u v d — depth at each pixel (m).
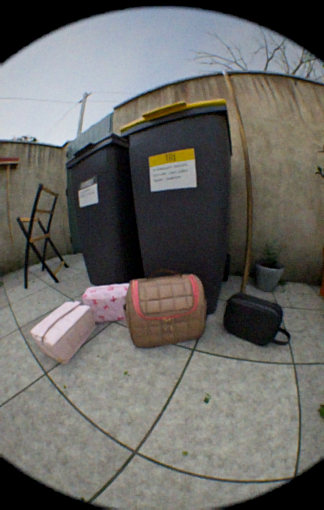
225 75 0.490
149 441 0.171
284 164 0.680
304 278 0.822
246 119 0.673
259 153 0.742
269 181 0.782
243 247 1.016
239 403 0.247
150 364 0.424
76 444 0.123
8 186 1.096
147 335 0.470
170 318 0.457
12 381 0.219
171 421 0.228
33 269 1.430
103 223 0.780
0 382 0.185
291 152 0.615
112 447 0.142
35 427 0.117
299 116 0.437
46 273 1.291
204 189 0.496
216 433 0.177
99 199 0.738
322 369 0.221
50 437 0.111
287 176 0.701
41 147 1.332
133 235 0.911
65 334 0.407
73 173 0.776
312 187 0.622
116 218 0.759
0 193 1.017
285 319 0.536
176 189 0.543
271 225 0.871
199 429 0.197
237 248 1.040
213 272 0.591
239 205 0.943
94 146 0.622
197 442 0.161
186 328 0.487
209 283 0.613
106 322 0.641
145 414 0.249
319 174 0.554
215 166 0.446
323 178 0.545
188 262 0.626
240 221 0.974
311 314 0.505
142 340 0.472
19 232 1.404
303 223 0.740
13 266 1.363
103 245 0.837
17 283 1.013
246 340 0.480
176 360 0.438
